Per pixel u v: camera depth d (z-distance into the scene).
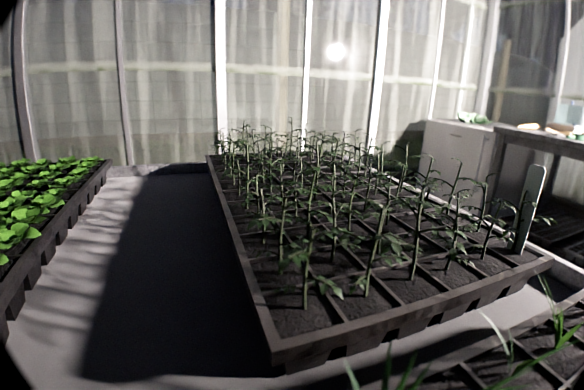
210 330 0.235
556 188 2.835
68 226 0.371
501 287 0.239
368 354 0.219
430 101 2.099
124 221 0.414
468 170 1.685
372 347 0.219
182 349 0.214
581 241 1.229
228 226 0.314
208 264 0.325
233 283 0.296
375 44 1.832
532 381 0.140
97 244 0.349
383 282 0.234
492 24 2.013
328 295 0.213
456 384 0.145
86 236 0.365
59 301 0.247
